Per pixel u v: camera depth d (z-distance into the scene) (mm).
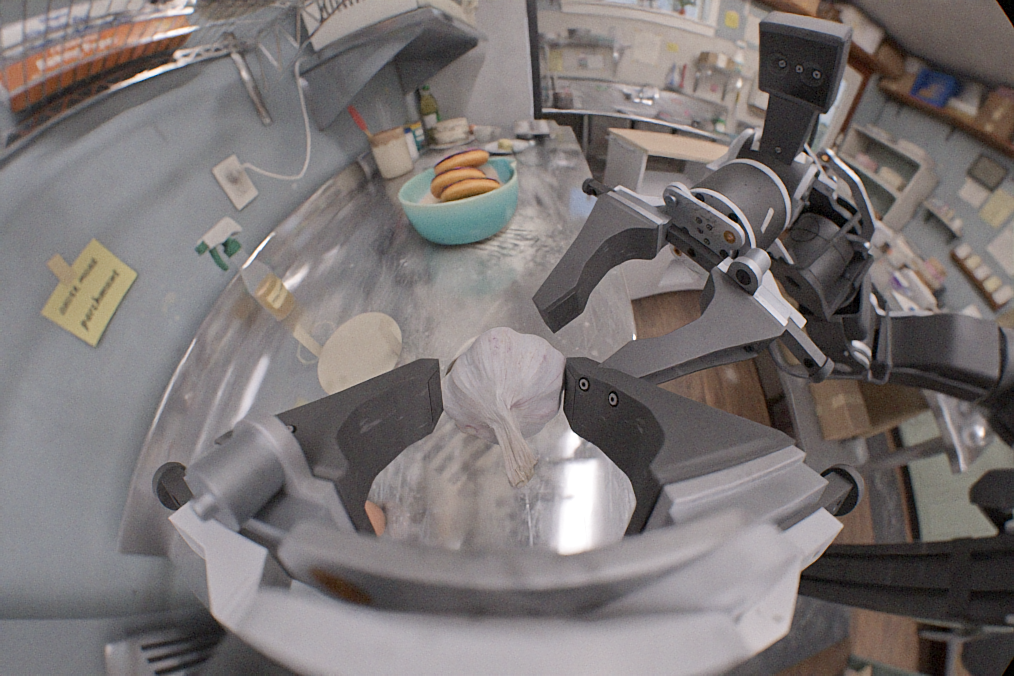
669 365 83
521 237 436
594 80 1358
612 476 222
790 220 95
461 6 371
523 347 107
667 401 62
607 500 210
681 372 99
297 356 347
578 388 91
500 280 380
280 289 380
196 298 296
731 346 74
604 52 1145
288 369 335
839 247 78
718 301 82
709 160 682
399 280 408
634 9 769
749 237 78
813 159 60
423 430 93
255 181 371
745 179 78
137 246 159
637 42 996
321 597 161
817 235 90
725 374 1117
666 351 85
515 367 100
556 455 242
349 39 286
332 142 566
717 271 86
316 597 160
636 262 1197
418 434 91
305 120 440
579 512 208
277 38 181
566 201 499
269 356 356
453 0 333
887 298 254
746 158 91
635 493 58
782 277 135
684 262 128
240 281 371
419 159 803
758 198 75
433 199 484
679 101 1277
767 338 67
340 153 615
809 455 564
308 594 161
